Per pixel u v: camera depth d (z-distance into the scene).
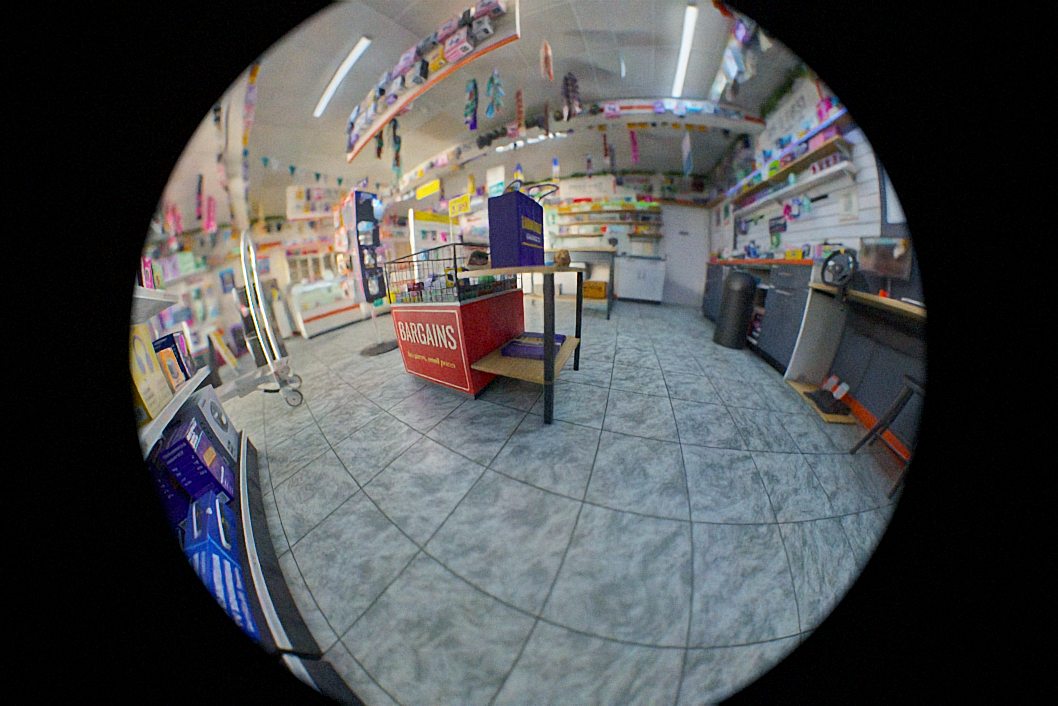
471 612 0.231
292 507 0.332
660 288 3.373
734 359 1.258
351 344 2.019
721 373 1.087
